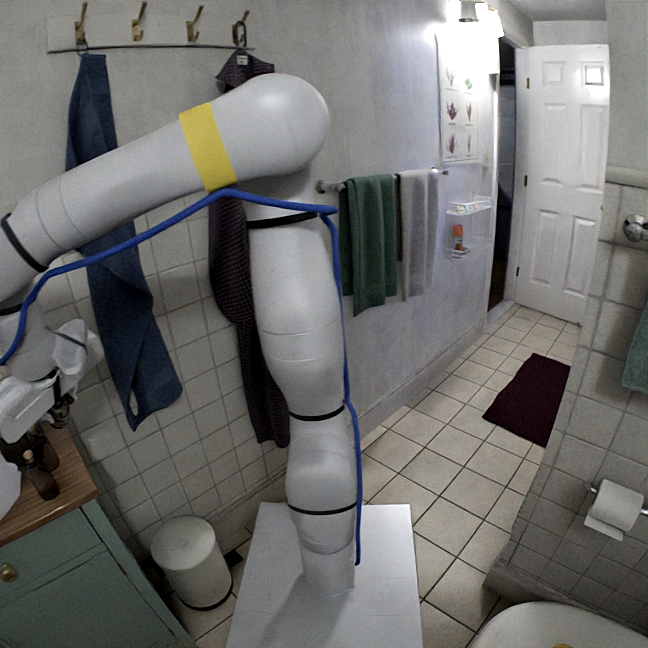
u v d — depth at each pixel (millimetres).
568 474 783
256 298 402
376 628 537
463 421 1876
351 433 1751
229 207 972
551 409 1848
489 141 2029
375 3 1150
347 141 1258
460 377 2224
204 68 846
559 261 2635
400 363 1918
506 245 4042
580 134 2169
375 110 1309
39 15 543
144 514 1085
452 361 2365
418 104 1475
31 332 386
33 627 584
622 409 649
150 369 909
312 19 1005
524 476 1501
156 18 703
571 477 779
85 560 652
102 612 711
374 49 1216
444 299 2080
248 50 907
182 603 1116
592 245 2385
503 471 1548
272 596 605
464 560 1199
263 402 1287
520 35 2040
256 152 299
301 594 607
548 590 907
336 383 458
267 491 1447
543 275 2787
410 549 672
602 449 703
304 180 390
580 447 743
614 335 626
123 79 725
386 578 622
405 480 1579
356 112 1248
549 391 1973
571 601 852
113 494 993
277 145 299
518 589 983
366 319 1610
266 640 529
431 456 1688
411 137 1499
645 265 544
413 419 1932
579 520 787
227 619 1068
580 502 775
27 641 574
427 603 1074
